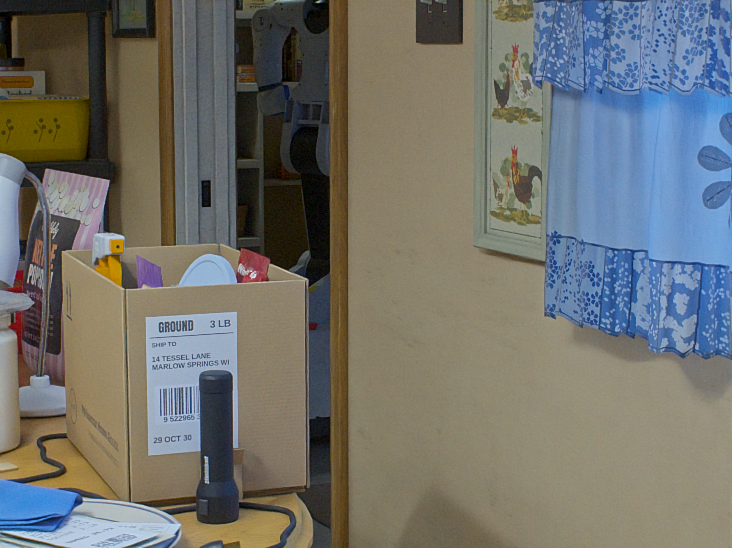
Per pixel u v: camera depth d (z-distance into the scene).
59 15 4.313
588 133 2.069
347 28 2.808
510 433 2.416
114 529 1.568
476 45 2.388
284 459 1.802
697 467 2.025
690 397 2.029
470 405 2.516
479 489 2.508
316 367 5.041
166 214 3.636
